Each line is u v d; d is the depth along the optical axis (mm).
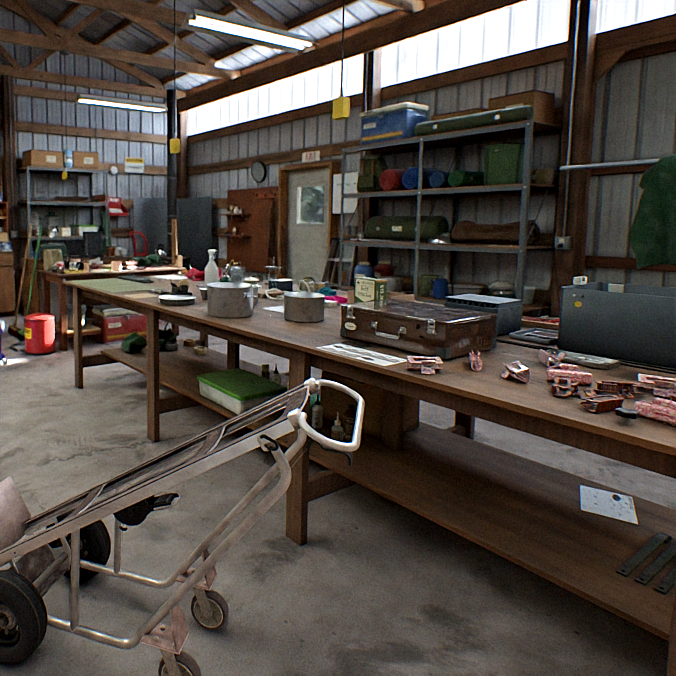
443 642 1694
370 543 2215
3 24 7674
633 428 1220
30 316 5355
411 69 5616
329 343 2076
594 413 1315
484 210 5050
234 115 8164
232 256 8287
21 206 7658
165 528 2330
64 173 6634
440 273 5456
